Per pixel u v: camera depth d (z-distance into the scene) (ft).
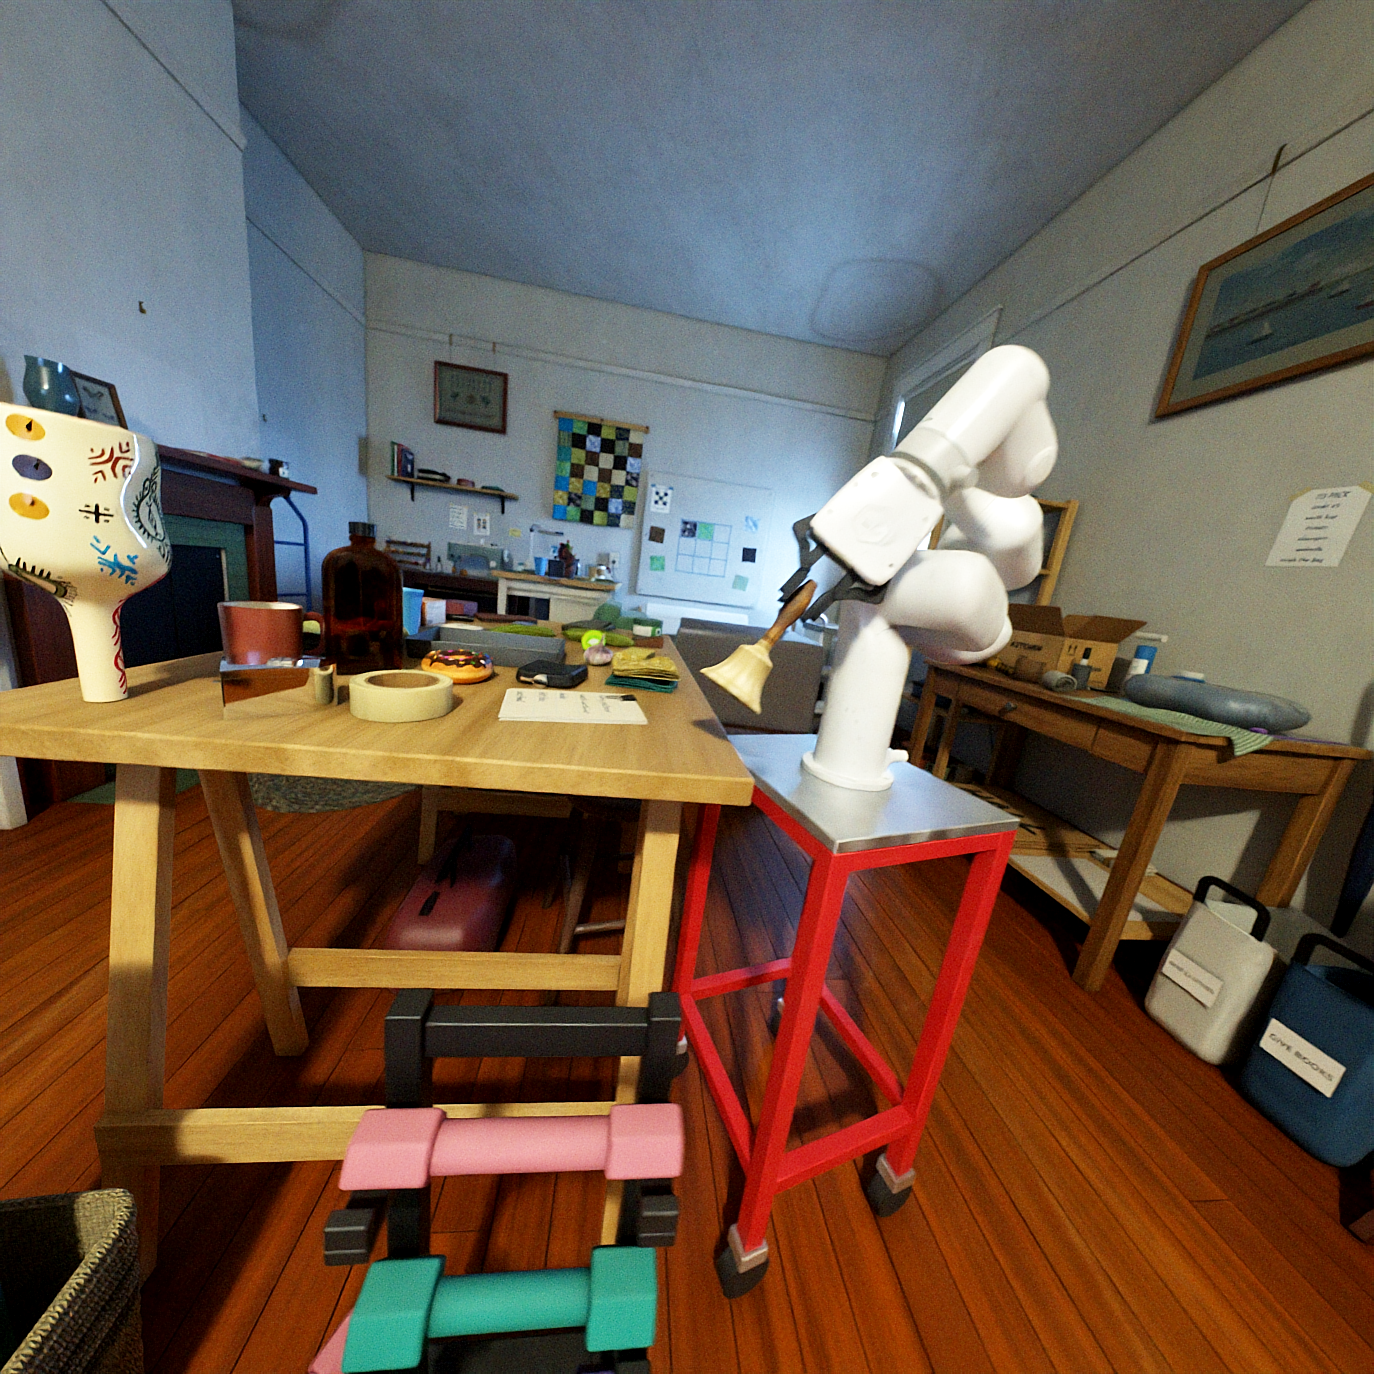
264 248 7.987
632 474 12.186
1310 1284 2.338
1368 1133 2.783
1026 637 5.965
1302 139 4.539
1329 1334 2.169
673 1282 2.065
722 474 12.520
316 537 10.027
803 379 12.193
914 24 5.229
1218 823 4.700
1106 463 6.213
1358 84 4.254
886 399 12.176
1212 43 5.058
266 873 2.322
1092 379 6.533
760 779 1.994
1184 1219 2.532
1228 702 3.916
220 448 6.387
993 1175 2.619
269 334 8.272
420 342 11.123
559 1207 2.258
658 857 1.980
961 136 6.380
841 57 5.637
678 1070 2.902
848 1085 3.005
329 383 9.940
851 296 10.005
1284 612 4.382
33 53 4.159
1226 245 5.131
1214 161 5.327
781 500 12.836
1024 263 7.982
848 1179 2.516
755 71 5.911
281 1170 2.260
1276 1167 2.854
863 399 12.460
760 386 12.123
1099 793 5.872
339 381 10.251
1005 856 1.942
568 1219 2.221
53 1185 2.113
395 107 7.035
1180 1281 2.283
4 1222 1.375
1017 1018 3.685
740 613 13.439
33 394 4.139
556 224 9.019
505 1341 1.811
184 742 1.347
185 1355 1.728
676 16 5.442
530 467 11.991
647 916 1.994
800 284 9.834
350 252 10.178
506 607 8.324
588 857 3.276
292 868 4.289
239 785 2.097
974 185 7.075
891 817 1.776
